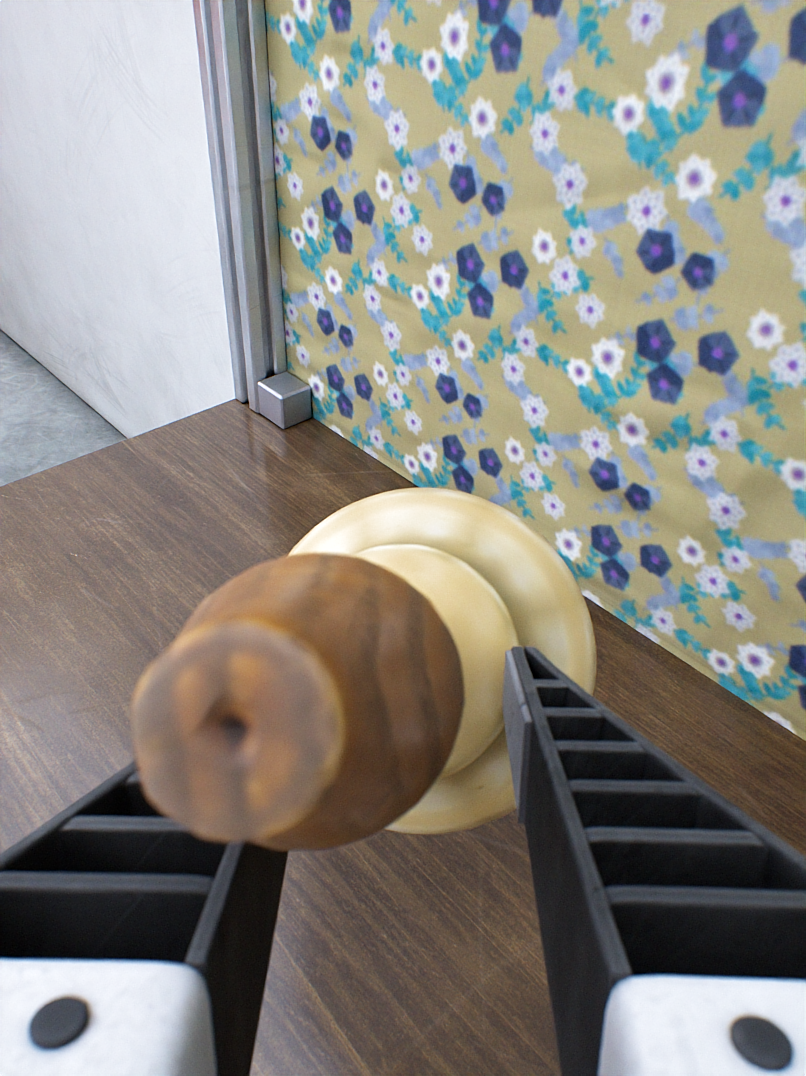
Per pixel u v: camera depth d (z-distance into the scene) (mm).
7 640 445
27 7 1432
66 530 516
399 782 61
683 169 337
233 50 479
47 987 70
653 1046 66
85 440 1938
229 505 540
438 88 411
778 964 84
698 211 339
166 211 1363
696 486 394
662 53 325
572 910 88
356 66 446
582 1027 83
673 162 339
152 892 83
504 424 474
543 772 108
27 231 1871
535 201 396
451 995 315
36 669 431
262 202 541
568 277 400
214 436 601
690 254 349
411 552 155
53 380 2143
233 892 83
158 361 1632
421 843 362
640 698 426
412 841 362
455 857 357
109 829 92
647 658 447
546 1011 312
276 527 524
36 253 1886
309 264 549
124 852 93
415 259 473
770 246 324
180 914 83
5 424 1980
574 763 111
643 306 376
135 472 565
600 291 389
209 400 1533
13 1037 66
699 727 413
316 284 553
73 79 1415
